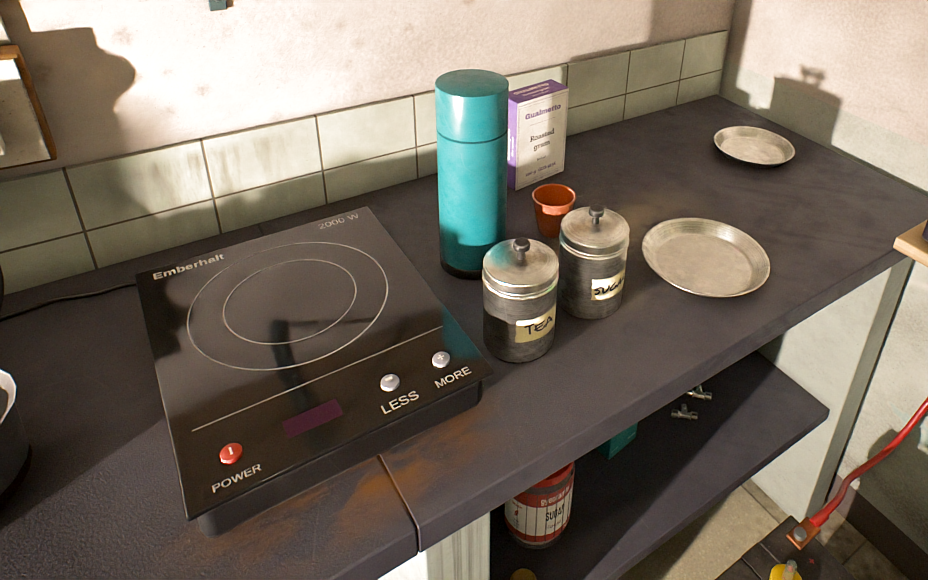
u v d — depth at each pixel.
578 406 0.729
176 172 0.887
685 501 1.152
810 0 1.297
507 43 1.133
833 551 1.455
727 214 1.082
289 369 0.669
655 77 1.373
